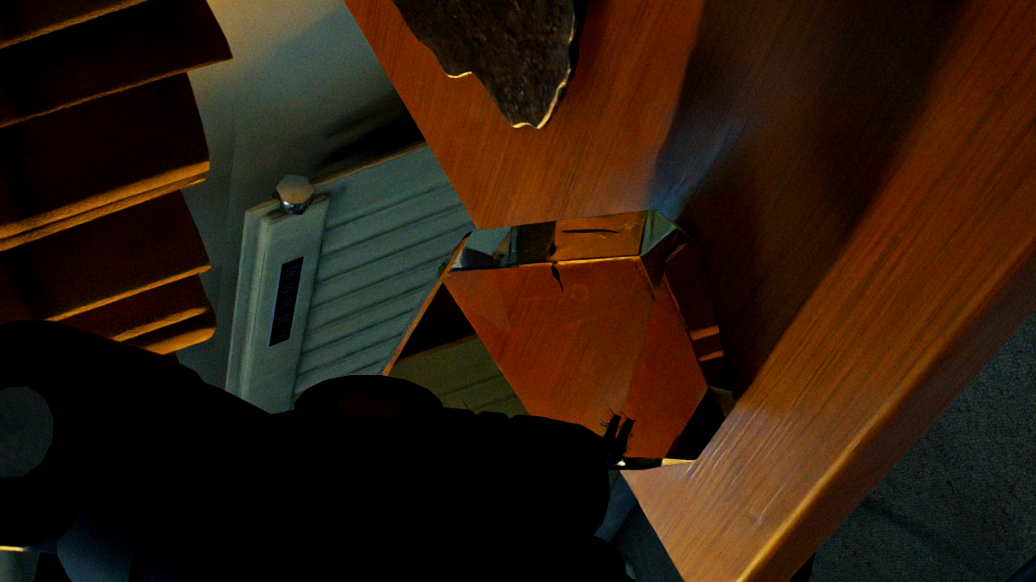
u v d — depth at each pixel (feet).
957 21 0.731
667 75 0.947
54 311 2.393
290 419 0.822
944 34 0.741
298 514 0.600
